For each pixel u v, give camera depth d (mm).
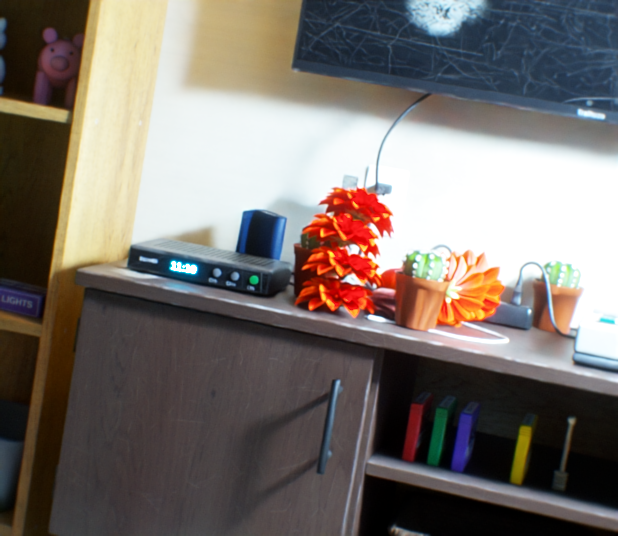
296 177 2506
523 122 2407
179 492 2163
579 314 2410
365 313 2200
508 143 2416
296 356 2104
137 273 2216
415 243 2466
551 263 2327
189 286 2173
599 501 2121
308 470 2113
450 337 2106
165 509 2170
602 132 2378
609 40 2233
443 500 2357
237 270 2183
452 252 2304
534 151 2407
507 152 2417
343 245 2168
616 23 2228
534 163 2408
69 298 2350
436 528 2356
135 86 2456
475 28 2280
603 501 2125
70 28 2575
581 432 2415
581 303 2408
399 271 2153
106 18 2278
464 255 2298
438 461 2163
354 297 2166
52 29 2349
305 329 2085
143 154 2557
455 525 2351
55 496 2211
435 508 2358
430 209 2455
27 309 2375
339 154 2485
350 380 2087
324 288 2139
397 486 2497
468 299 2222
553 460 2333
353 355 2084
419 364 2471
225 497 2146
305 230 2145
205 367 2138
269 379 2116
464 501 2356
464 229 2444
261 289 2178
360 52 2326
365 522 2229
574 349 2041
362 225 2137
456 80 2293
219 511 2150
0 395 2662
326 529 2113
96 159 2349
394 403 2287
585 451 2416
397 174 2459
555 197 2405
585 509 2063
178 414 2154
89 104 2277
